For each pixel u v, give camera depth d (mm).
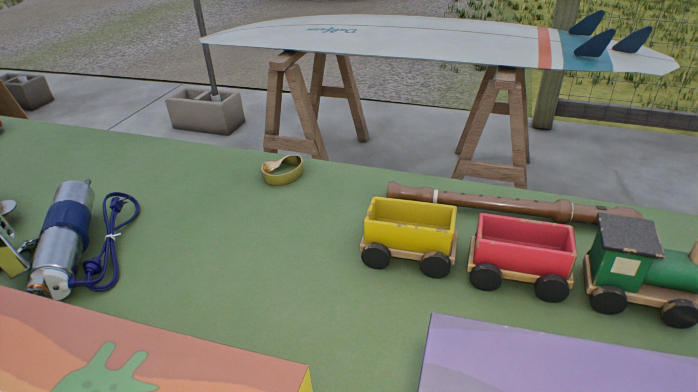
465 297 475
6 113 2464
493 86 1447
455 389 199
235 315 470
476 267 471
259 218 606
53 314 350
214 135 2482
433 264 488
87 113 2842
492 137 2317
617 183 1928
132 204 647
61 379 301
